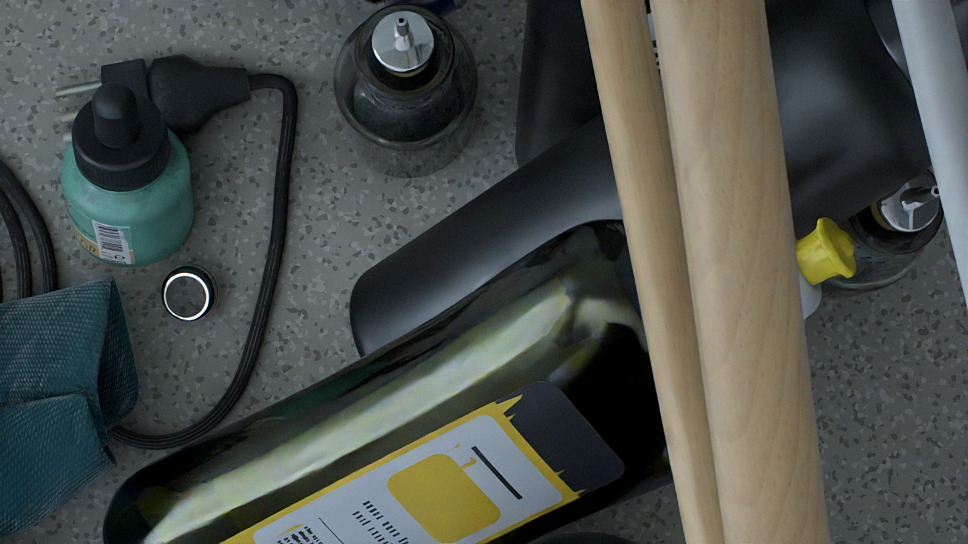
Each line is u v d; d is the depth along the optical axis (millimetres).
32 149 881
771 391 281
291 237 877
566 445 730
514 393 720
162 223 835
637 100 353
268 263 871
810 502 287
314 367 872
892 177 727
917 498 866
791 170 722
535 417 724
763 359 280
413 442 739
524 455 735
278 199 872
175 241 854
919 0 336
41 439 808
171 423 870
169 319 874
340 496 756
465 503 751
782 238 276
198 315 865
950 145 333
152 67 870
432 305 788
